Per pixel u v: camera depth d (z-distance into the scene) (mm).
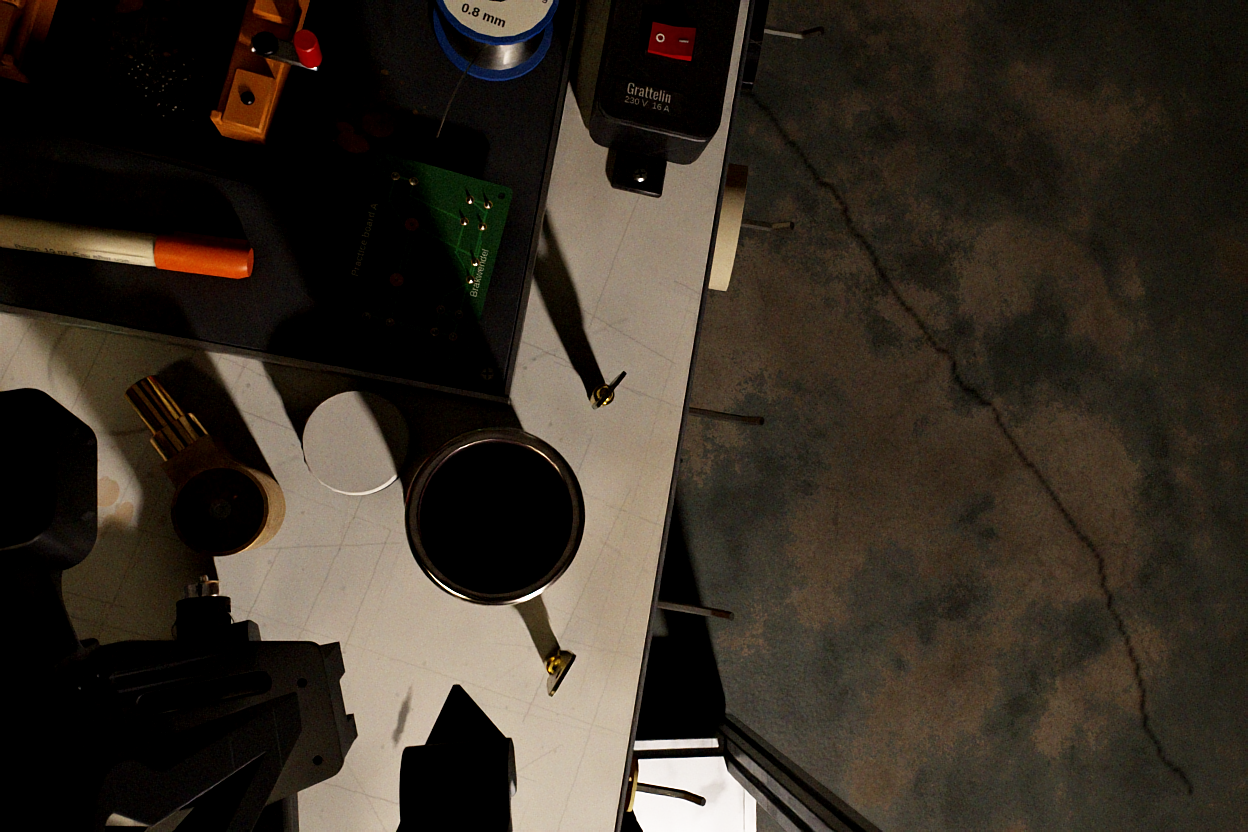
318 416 427
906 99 1449
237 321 440
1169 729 1439
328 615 444
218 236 436
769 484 1365
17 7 408
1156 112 1519
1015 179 1469
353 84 457
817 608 1363
